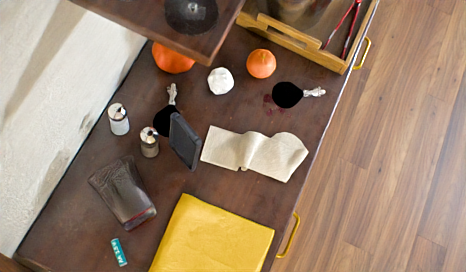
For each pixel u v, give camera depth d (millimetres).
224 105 1063
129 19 643
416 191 1994
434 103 2155
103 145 994
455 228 1961
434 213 1971
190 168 998
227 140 1033
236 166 1013
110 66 947
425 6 2340
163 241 935
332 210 1915
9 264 857
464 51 2279
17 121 686
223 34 656
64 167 957
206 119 1046
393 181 1995
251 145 1005
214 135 1033
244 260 948
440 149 2078
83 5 656
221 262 941
